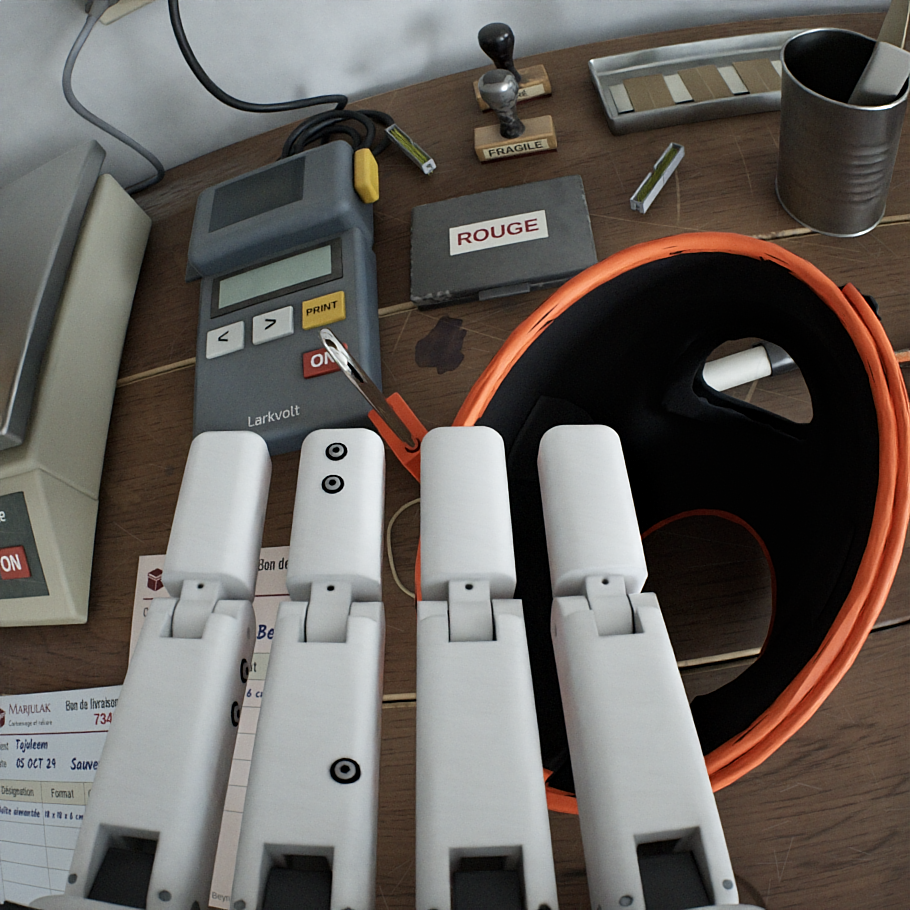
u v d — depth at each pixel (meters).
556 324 0.196
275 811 0.072
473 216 0.439
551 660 0.217
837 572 0.166
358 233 0.437
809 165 0.343
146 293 0.533
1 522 0.407
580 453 0.117
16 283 0.420
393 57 0.539
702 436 0.298
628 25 0.510
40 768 0.390
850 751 0.273
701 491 0.324
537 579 0.237
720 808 0.282
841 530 0.179
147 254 0.555
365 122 0.513
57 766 0.386
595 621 0.099
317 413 0.400
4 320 0.407
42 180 0.471
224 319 0.445
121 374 0.505
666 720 0.082
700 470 0.311
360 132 0.534
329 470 0.115
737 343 0.370
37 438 0.400
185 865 0.067
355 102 0.554
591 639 0.094
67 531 0.413
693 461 0.307
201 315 0.453
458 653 0.092
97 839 0.067
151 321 0.517
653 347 0.247
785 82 0.317
